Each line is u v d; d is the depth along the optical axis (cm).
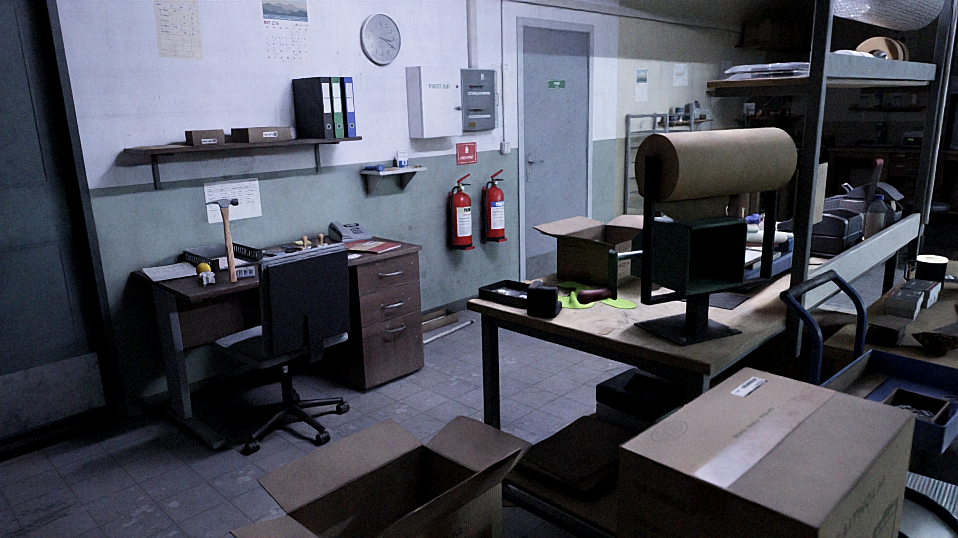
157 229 321.4
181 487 265.2
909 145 762.3
